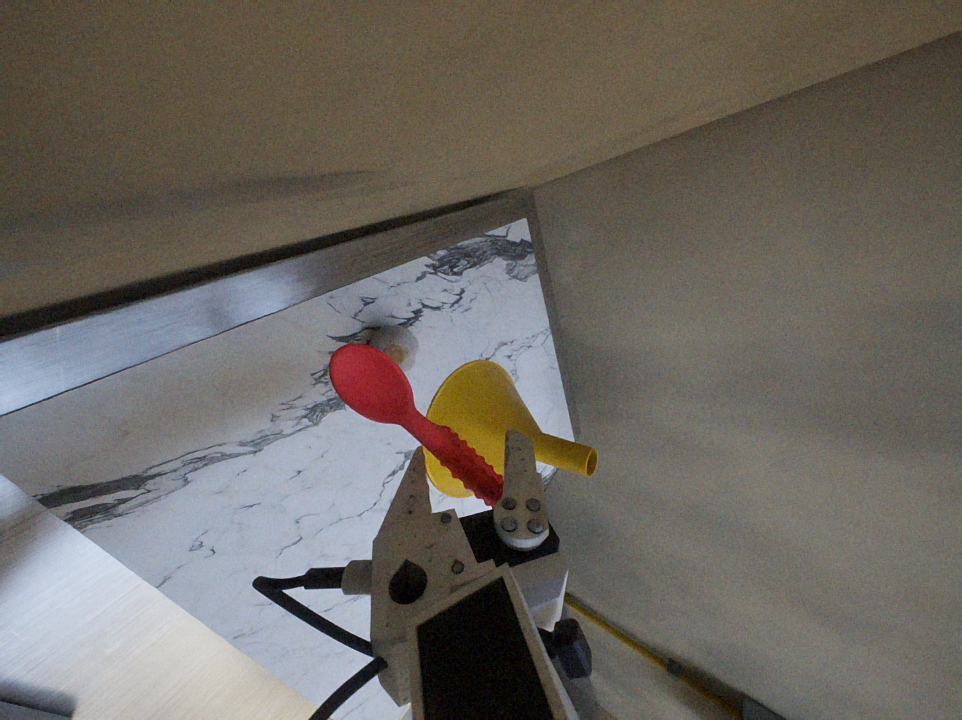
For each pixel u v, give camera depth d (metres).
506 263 0.469
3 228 0.065
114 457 0.191
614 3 0.055
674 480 0.794
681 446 0.729
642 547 1.017
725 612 0.929
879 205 0.380
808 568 0.687
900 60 0.325
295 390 0.264
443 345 0.386
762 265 0.476
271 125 0.059
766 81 0.214
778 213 0.437
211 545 0.230
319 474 0.285
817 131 0.381
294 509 0.271
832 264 0.430
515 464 0.159
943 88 0.319
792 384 0.530
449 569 0.100
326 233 0.265
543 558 0.109
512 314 0.490
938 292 0.386
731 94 0.222
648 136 0.341
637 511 0.942
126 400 0.193
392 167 0.118
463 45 0.053
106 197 0.066
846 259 0.420
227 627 0.241
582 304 0.700
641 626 1.292
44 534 0.176
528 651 0.067
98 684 0.196
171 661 0.221
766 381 0.552
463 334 0.411
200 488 0.223
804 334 0.487
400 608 0.089
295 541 0.273
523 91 0.084
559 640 0.093
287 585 0.110
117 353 0.191
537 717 0.058
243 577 0.246
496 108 0.090
